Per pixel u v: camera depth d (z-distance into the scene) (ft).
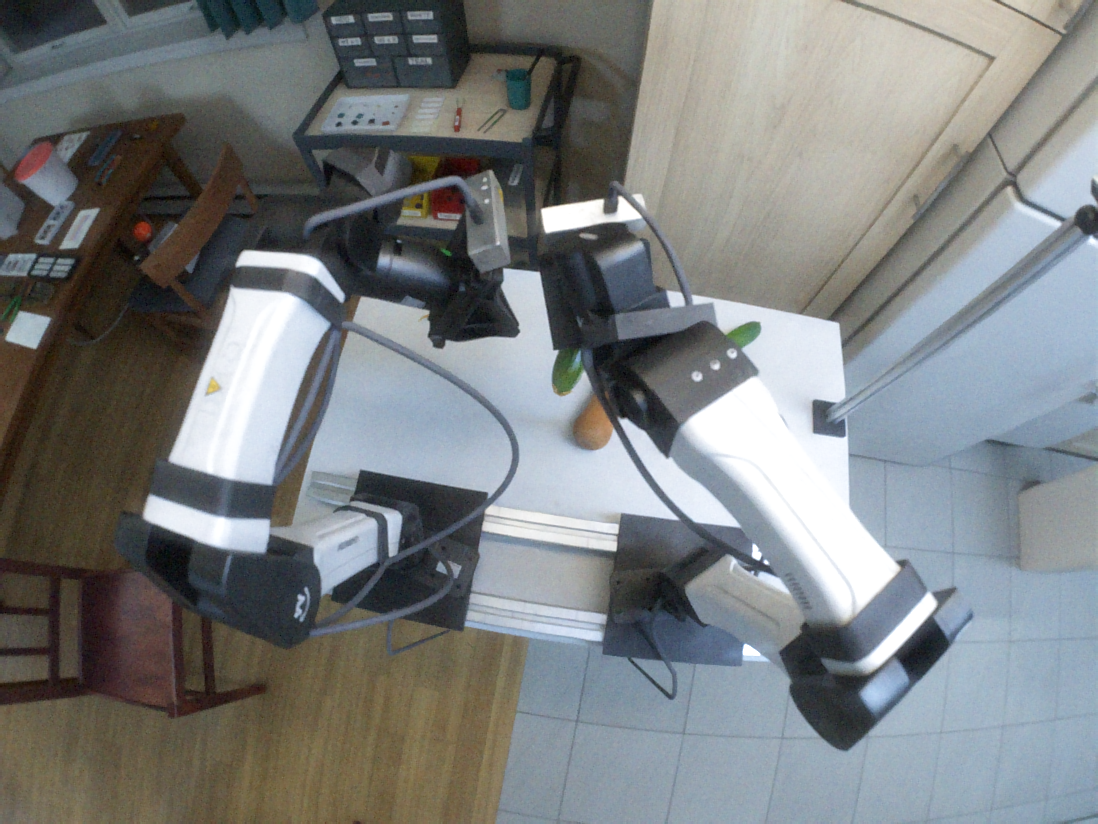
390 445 2.490
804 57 1.815
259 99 4.530
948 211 2.218
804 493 0.857
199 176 5.830
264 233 0.939
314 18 3.580
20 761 3.646
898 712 4.257
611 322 1.073
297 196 0.974
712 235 3.137
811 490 0.858
